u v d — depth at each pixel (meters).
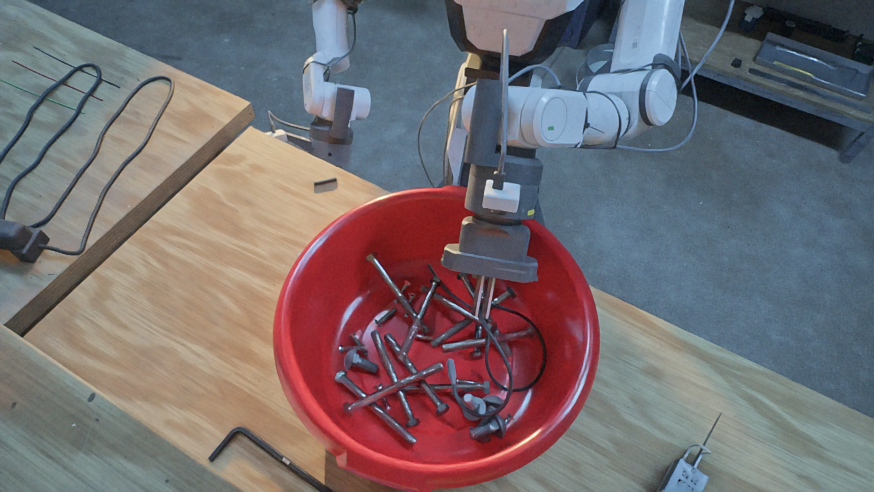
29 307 0.813
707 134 2.303
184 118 1.020
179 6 2.689
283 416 0.726
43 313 0.930
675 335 0.805
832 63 2.221
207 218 0.897
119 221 0.892
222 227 0.888
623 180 2.152
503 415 0.733
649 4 0.799
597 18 2.726
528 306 0.809
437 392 0.745
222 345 0.778
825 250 1.995
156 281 0.831
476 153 0.623
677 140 2.280
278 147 0.987
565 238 1.994
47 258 0.848
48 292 0.831
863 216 2.086
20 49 1.114
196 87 1.067
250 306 0.813
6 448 0.301
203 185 0.935
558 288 0.728
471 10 0.931
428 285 0.838
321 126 1.085
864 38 2.331
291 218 0.902
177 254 0.858
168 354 0.769
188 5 2.695
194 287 0.827
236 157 0.971
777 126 2.341
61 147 0.973
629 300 1.861
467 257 0.681
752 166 2.211
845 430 0.736
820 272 1.943
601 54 2.272
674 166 2.200
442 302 0.794
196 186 0.933
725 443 0.722
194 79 1.079
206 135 0.998
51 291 0.835
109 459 0.299
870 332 1.819
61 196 0.906
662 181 2.155
